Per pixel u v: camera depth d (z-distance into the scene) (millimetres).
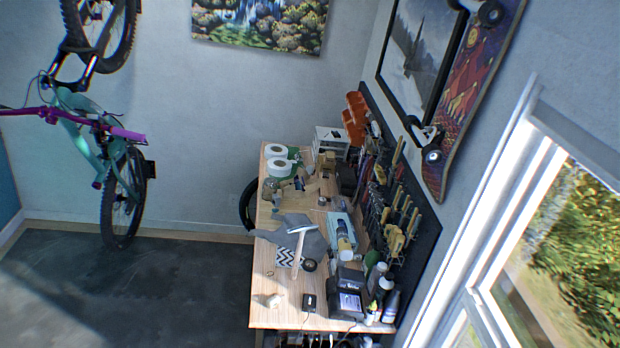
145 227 3299
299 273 1825
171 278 2895
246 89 2731
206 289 2865
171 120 2816
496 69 1145
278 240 1975
